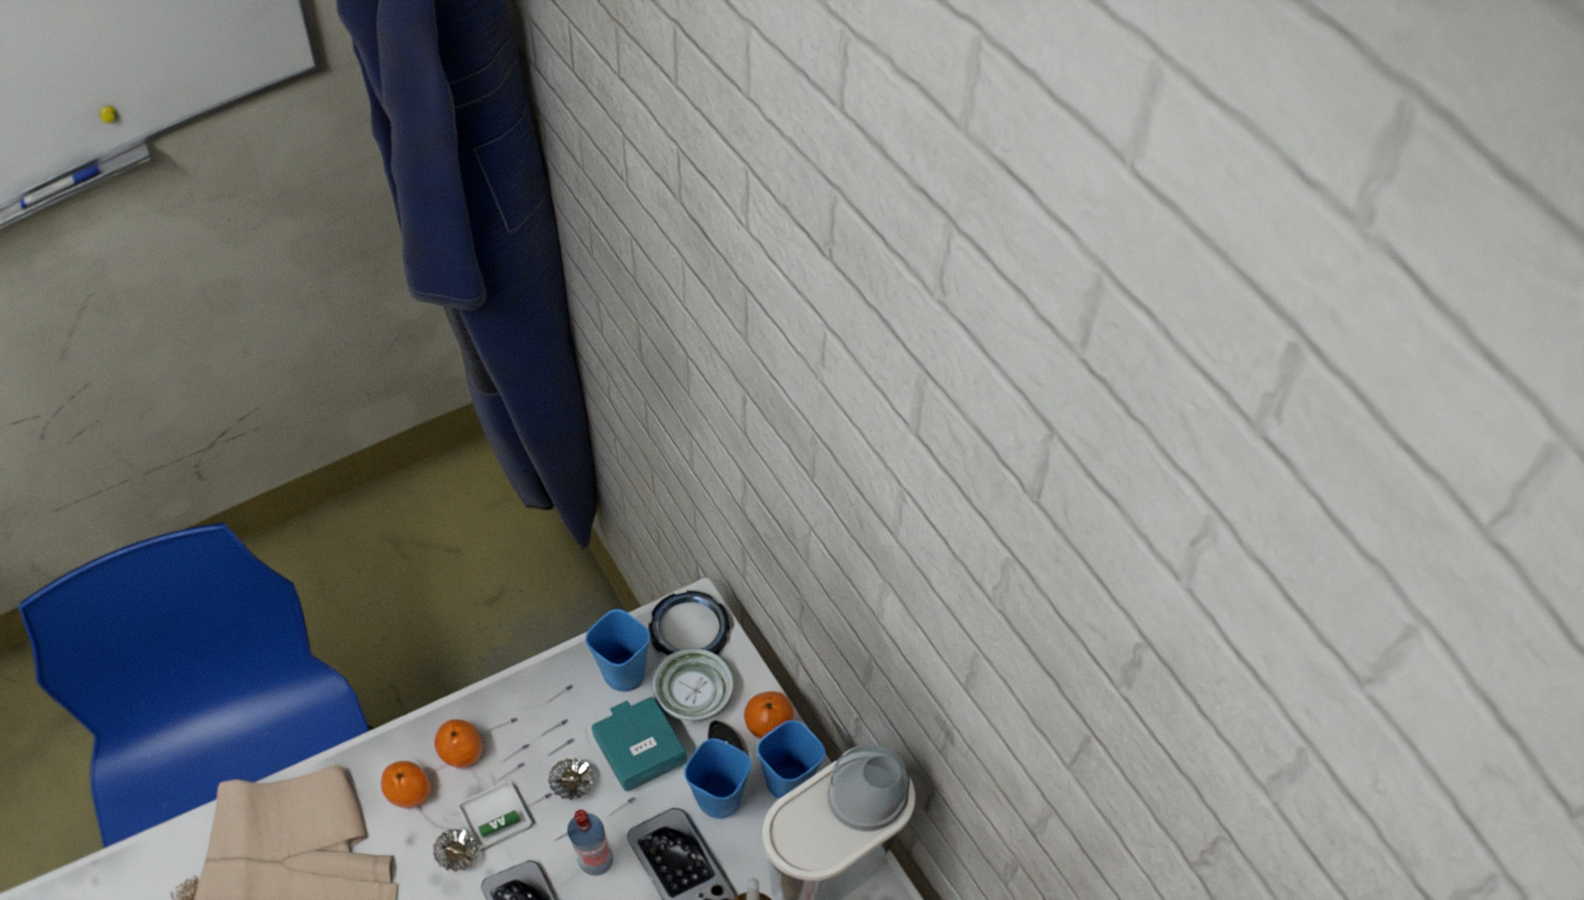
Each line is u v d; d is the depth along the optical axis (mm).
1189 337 639
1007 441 863
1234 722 740
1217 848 814
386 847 1399
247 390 2218
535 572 2475
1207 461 668
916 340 922
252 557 1621
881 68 800
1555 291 413
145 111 1675
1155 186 612
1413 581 550
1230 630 709
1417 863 615
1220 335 616
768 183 1037
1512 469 467
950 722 1174
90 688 1647
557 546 2512
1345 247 511
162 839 1381
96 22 1519
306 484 2487
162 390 2099
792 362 1156
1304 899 734
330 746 1753
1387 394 522
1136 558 773
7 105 1521
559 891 1379
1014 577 936
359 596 2429
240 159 1853
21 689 2258
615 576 2411
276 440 2353
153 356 2033
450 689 2318
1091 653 875
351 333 2263
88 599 1559
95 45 1544
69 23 1493
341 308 2205
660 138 1219
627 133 1300
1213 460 663
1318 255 528
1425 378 497
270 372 2219
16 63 1484
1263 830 752
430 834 1412
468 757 1438
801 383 1158
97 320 1908
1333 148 492
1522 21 374
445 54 1400
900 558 1120
